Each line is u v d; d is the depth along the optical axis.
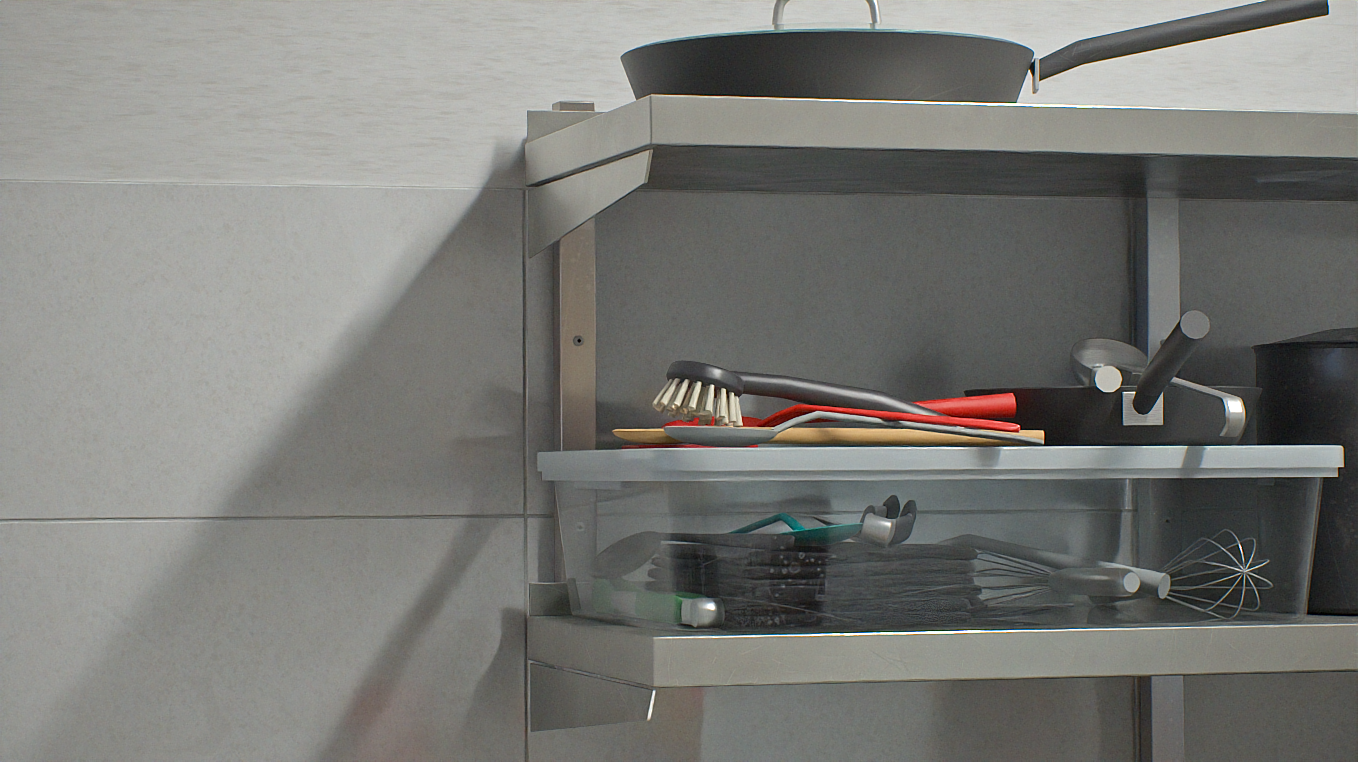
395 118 3.201
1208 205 3.415
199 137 3.151
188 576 3.133
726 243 3.279
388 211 3.192
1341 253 3.452
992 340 3.349
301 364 3.166
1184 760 3.390
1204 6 3.424
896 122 2.840
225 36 3.161
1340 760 3.435
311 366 3.169
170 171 3.143
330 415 3.172
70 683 3.101
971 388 3.341
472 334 3.210
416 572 3.189
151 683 3.121
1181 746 3.354
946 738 3.324
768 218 3.291
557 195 3.086
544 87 3.240
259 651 3.148
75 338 3.111
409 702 3.184
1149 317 3.358
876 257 3.319
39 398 3.101
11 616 3.089
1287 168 3.031
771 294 3.290
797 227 3.299
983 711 3.335
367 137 3.193
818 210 3.305
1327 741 3.432
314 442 3.167
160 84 3.143
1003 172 3.056
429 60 3.211
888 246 3.323
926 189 3.238
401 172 3.201
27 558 3.094
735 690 3.269
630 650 2.835
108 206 3.123
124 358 3.123
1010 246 3.356
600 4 3.257
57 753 3.097
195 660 3.132
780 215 3.294
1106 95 3.393
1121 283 3.387
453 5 3.219
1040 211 3.366
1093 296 3.378
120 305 3.123
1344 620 2.993
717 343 3.274
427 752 3.187
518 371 3.221
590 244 3.209
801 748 3.284
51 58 3.117
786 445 3.289
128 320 3.125
